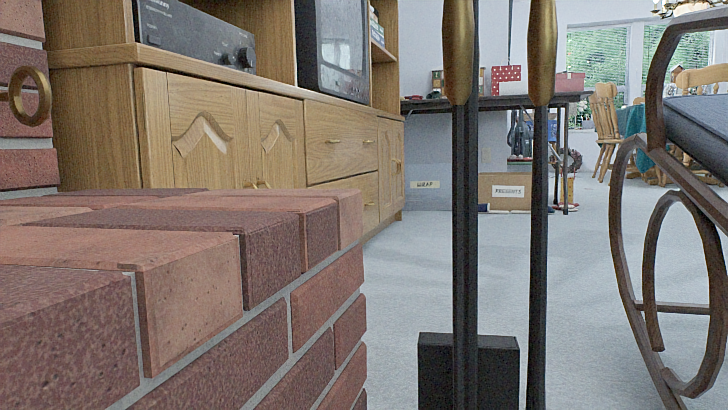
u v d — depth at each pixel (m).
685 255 1.833
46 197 0.597
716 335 0.610
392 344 1.084
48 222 0.384
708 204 0.622
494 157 3.564
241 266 0.332
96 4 0.743
